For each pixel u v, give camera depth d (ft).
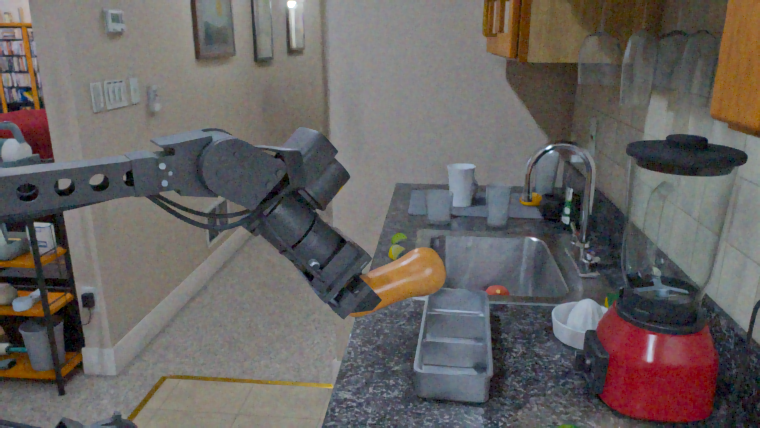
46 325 7.630
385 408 2.797
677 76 3.777
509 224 5.564
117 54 8.258
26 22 23.778
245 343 9.315
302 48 18.969
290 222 1.963
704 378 2.592
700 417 2.643
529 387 2.969
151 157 1.695
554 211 5.584
